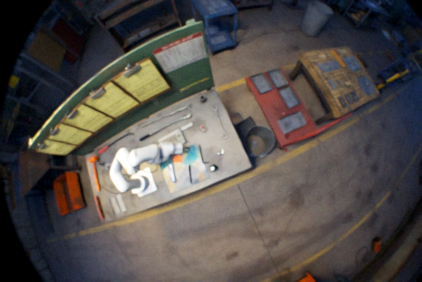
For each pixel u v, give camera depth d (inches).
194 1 58.06
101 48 92.85
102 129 33.67
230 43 80.54
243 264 66.19
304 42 89.02
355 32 95.80
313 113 79.38
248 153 68.85
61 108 17.82
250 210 71.37
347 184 72.43
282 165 74.84
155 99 35.47
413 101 83.76
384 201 69.27
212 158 40.25
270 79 73.33
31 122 70.38
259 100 71.31
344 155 75.27
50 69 51.61
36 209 63.25
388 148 75.58
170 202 72.07
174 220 70.50
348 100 55.27
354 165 74.18
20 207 54.04
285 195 72.35
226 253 67.48
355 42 92.49
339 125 78.26
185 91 38.71
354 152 75.48
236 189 73.15
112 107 27.46
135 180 33.45
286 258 66.26
